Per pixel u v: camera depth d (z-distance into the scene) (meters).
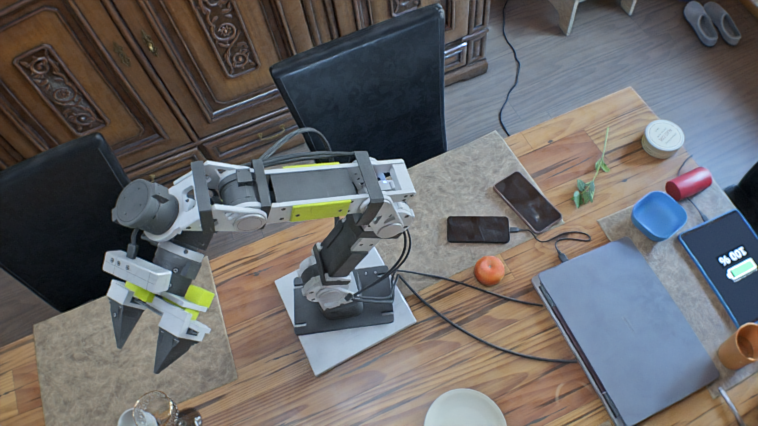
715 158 2.123
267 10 1.750
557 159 1.304
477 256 1.200
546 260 1.183
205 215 0.683
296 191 0.754
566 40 2.492
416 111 1.479
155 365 0.711
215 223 0.713
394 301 1.154
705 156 2.132
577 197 1.232
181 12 1.626
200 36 1.719
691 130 2.196
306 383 1.104
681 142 1.250
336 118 1.393
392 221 0.847
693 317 1.091
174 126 1.971
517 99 2.355
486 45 2.524
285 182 0.758
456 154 1.338
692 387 1.008
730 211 1.184
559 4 2.464
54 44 1.531
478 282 1.173
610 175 1.270
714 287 1.106
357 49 1.288
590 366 1.049
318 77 1.293
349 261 0.928
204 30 1.698
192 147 2.111
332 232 0.958
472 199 1.271
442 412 1.044
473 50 2.311
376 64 1.333
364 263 1.203
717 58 2.366
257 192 0.729
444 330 1.129
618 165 1.280
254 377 1.120
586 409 1.030
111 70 1.682
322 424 1.063
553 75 2.400
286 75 1.251
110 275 1.510
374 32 1.286
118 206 0.692
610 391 1.023
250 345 1.153
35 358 1.181
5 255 1.294
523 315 1.129
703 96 2.273
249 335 1.164
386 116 1.457
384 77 1.366
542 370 1.073
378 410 1.065
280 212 0.744
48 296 1.456
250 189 0.725
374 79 1.359
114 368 1.155
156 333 1.185
